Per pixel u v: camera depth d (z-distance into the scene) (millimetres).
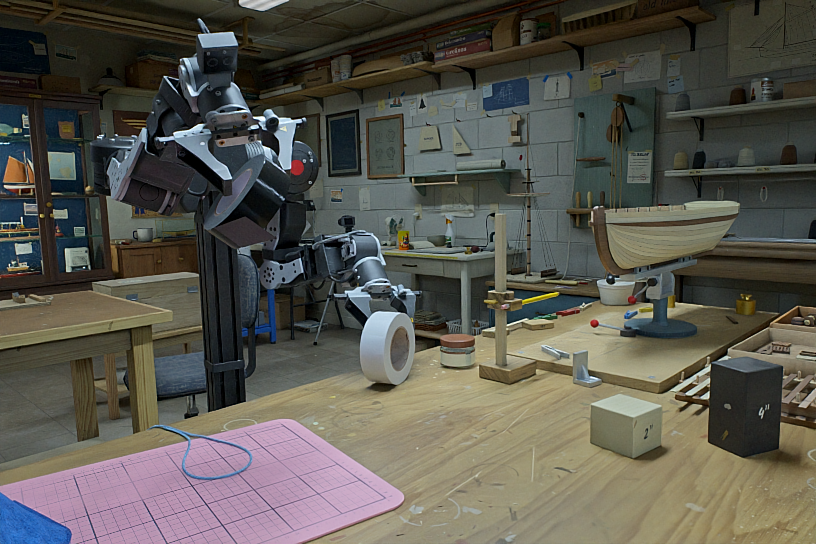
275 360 4235
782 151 2789
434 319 4122
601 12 3202
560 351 1081
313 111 5318
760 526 554
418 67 4083
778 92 2872
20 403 3436
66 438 2904
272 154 1177
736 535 540
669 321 1286
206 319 1175
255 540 544
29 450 2771
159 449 750
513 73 3870
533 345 1165
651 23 3056
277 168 652
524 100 3832
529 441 756
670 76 3203
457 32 3841
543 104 3744
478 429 799
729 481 640
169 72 4864
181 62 770
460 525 567
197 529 565
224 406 1193
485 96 4032
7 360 1692
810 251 2376
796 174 2857
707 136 3110
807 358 1070
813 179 2812
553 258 3809
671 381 954
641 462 690
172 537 552
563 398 913
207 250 1139
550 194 3776
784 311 2951
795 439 744
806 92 2673
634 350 1111
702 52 3085
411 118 4520
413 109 4491
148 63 4739
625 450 705
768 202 2950
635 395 919
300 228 1251
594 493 622
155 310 1972
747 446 695
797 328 1198
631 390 942
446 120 4290
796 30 2793
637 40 3305
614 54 3402
